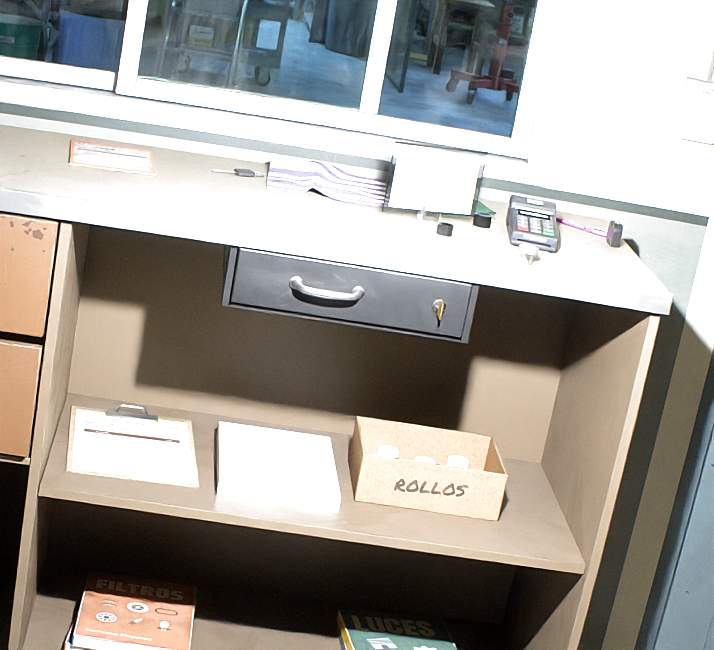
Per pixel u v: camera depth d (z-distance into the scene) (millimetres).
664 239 3191
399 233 2759
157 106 3121
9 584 3284
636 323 2779
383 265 2660
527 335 3245
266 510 2889
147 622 3126
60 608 3222
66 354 3070
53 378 2798
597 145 3133
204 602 3344
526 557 2870
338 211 2846
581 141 3131
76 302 3137
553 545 2935
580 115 3114
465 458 3101
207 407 3303
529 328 3240
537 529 2995
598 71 3085
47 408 2770
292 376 3279
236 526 3386
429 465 2967
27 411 2752
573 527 2998
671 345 3262
